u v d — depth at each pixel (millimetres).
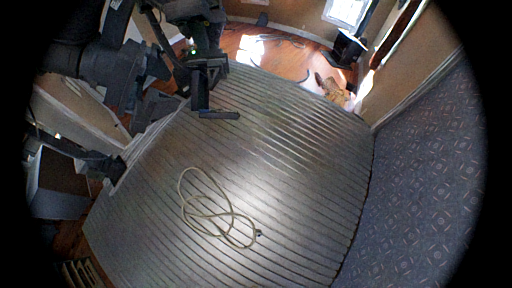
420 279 116
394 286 164
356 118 717
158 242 425
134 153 553
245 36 2821
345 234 459
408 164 349
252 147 614
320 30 2588
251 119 677
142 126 113
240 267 411
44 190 420
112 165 450
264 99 737
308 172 572
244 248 435
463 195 107
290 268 411
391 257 236
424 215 202
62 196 622
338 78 2199
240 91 761
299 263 427
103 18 613
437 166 214
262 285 390
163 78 177
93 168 341
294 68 2217
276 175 564
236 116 229
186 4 120
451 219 119
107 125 1029
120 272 332
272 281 394
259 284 389
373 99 1333
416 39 590
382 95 1127
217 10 188
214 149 618
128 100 107
